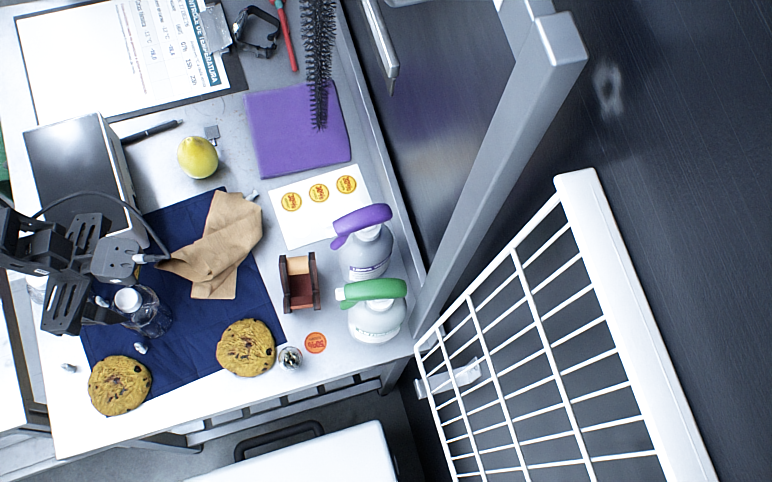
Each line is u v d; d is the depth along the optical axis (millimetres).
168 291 1065
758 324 317
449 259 694
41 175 992
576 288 511
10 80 1137
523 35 390
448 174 781
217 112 1161
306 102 1166
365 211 891
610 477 542
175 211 1102
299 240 1111
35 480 1692
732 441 363
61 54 1155
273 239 1108
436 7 665
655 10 331
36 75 1140
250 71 1190
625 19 358
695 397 387
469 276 808
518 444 649
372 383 1654
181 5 1207
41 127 1010
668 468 381
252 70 1191
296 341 1065
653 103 353
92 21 1179
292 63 1189
